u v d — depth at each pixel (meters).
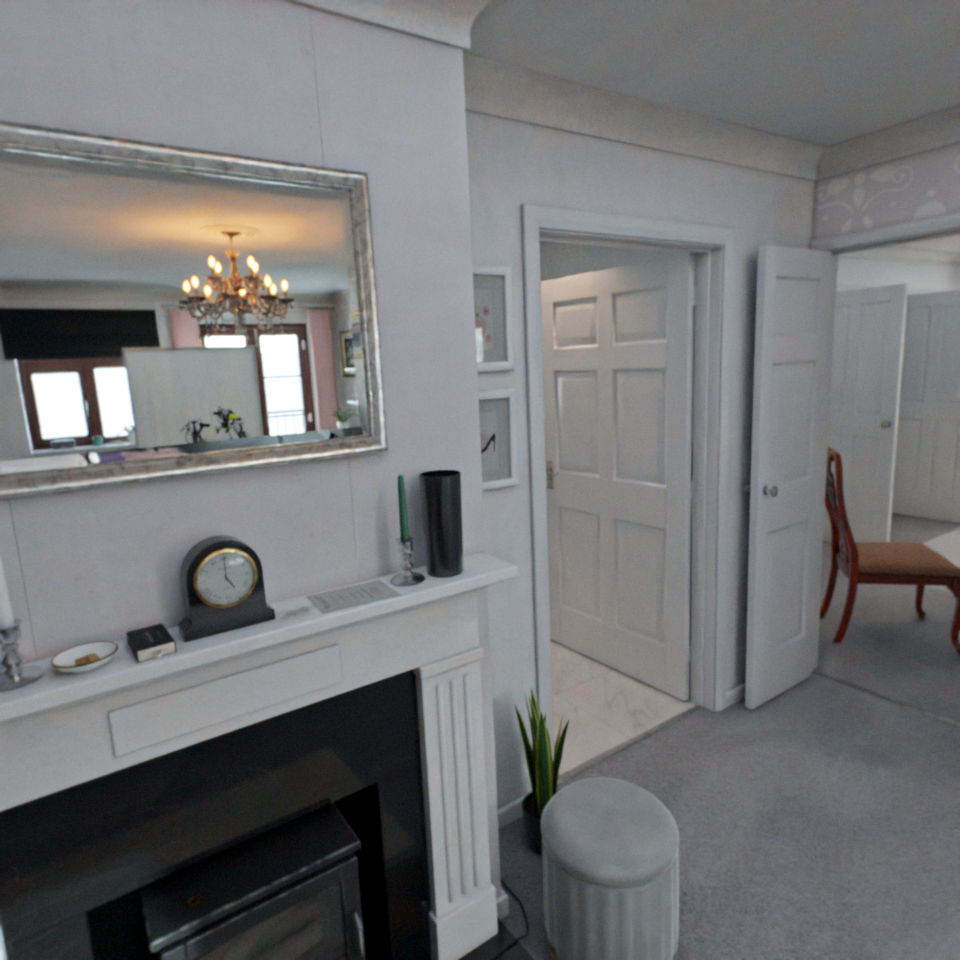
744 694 3.017
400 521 1.469
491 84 1.863
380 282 1.456
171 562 1.281
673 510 2.889
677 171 2.372
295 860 1.393
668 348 2.790
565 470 3.431
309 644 1.384
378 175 1.424
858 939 1.785
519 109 1.945
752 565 2.795
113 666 1.131
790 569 2.957
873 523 4.984
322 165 1.354
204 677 1.270
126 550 1.234
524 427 2.119
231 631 1.256
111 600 1.231
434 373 1.562
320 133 1.345
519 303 2.047
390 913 1.626
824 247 2.846
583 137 2.110
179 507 1.277
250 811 1.388
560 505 3.488
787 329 2.722
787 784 2.414
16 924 1.171
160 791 1.279
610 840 1.632
